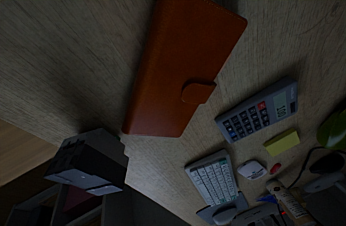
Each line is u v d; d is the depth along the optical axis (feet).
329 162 1.935
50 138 0.825
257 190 2.227
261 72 0.932
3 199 4.523
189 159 1.321
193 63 0.682
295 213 1.835
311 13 0.794
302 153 1.805
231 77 0.894
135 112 0.763
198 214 2.172
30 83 0.649
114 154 0.836
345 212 3.188
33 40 0.572
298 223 1.807
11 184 4.280
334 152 1.982
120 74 0.709
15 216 4.614
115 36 0.617
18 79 0.632
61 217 4.166
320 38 0.898
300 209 1.842
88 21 0.573
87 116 0.799
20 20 0.537
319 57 0.981
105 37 0.611
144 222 4.259
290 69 0.979
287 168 1.982
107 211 3.644
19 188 4.439
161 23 0.561
